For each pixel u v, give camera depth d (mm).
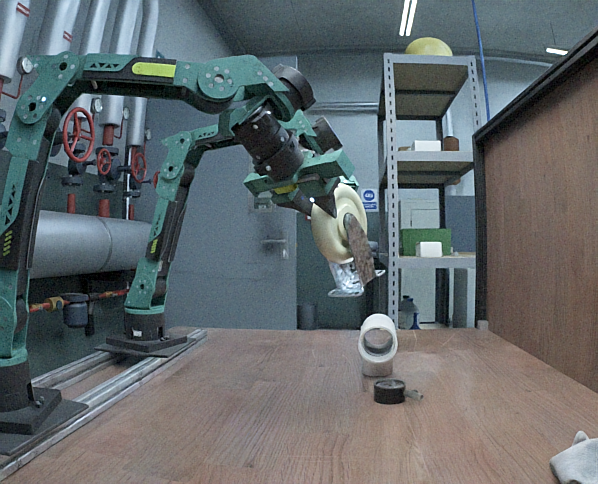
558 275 810
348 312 5359
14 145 426
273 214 2552
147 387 730
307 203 650
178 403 664
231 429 575
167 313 2617
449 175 2153
